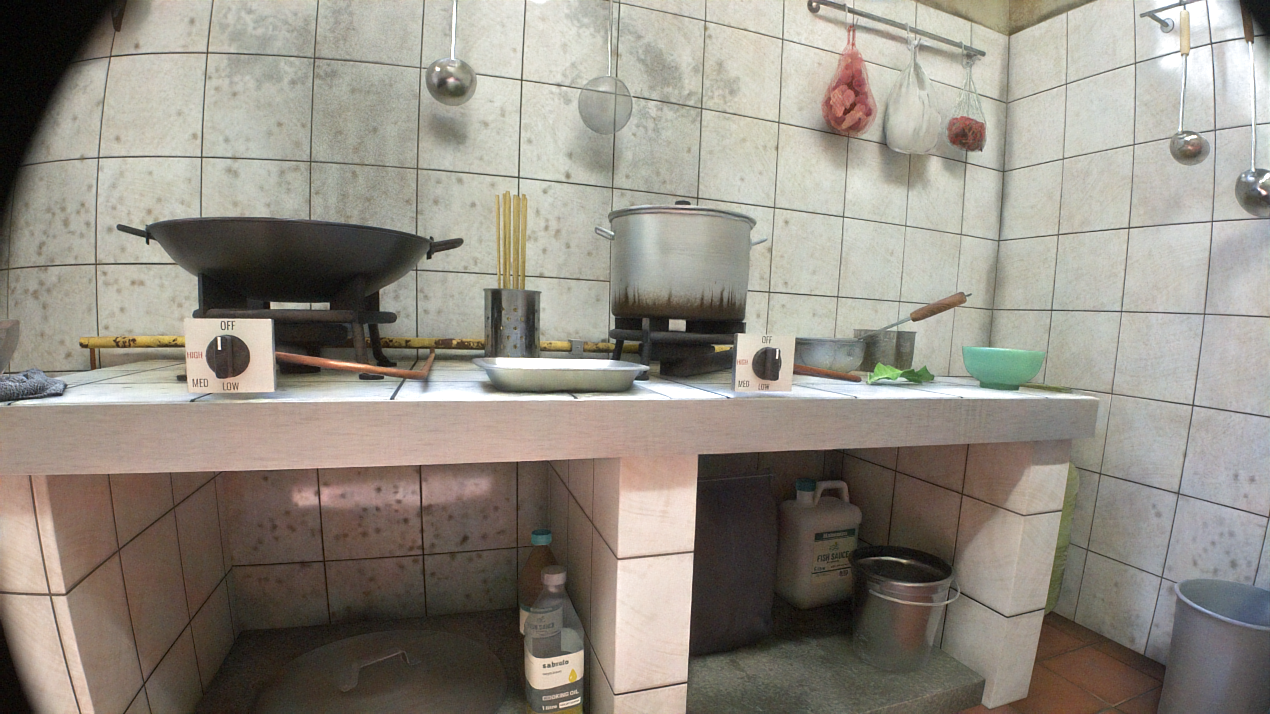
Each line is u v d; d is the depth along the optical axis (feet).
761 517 4.125
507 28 3.864
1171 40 3.894
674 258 3.143
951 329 5.581
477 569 4.395
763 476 4.362
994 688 3.691
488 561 4.414
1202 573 3.935
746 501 4.162
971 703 3.731
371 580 4.141
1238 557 3.699
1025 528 3.529
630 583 2.670
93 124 3.077
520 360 2.800
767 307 4.874
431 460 2.186
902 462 4.494
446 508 4.247
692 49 4.319
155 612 2.638
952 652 4.029
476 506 4.319
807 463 5.255
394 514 4.128
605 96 4.165
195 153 3.347
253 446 1.967
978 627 3.821
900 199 5.156
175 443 1.875
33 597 1.831
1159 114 4.084
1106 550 4.663
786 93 4.631
